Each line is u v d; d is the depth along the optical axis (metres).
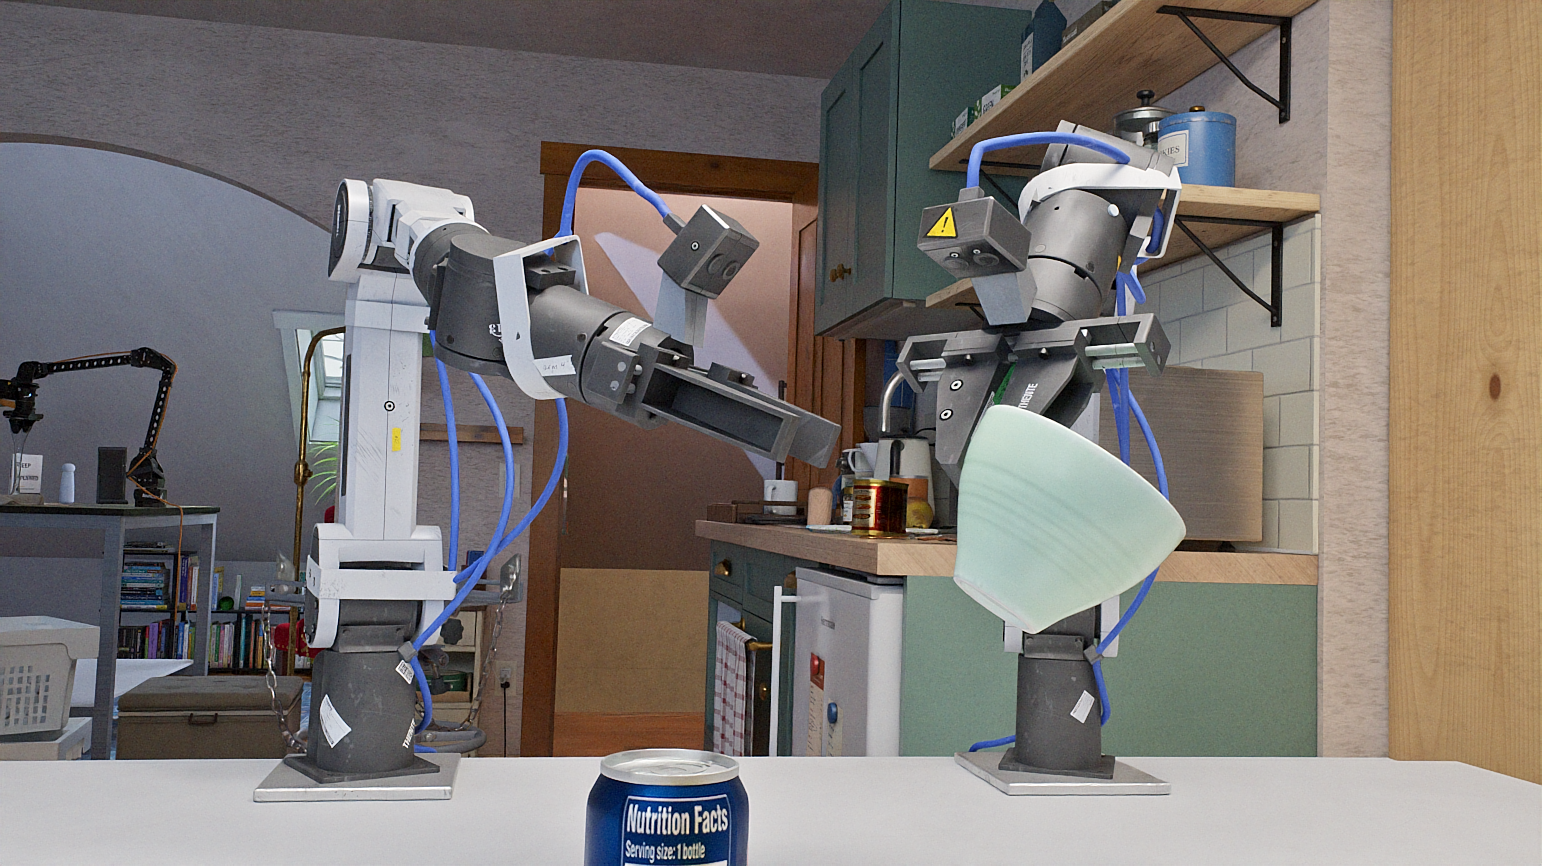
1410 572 1.793
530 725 4.448
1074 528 0.610
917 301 2.957
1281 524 1.931
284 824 0.886
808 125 4.747
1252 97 2.078
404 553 1.024
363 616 0.998
